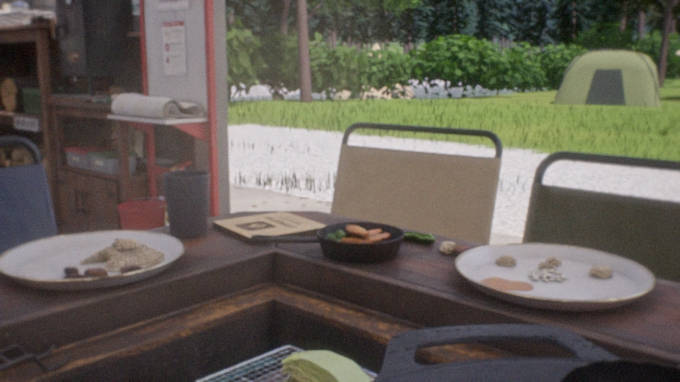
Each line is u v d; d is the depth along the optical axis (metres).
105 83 3.982
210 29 2.935
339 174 2.126
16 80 4.067
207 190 1.250
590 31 30.816
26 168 1.664
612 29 30.366
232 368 0.833
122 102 3.101
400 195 2.009
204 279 1.050
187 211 1.228
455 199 1.900
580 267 1.054
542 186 1.428
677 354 0.749
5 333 0.829
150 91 3.307
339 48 18.745
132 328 0.957
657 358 0.748
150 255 1.074
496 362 0.399
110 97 3.554
